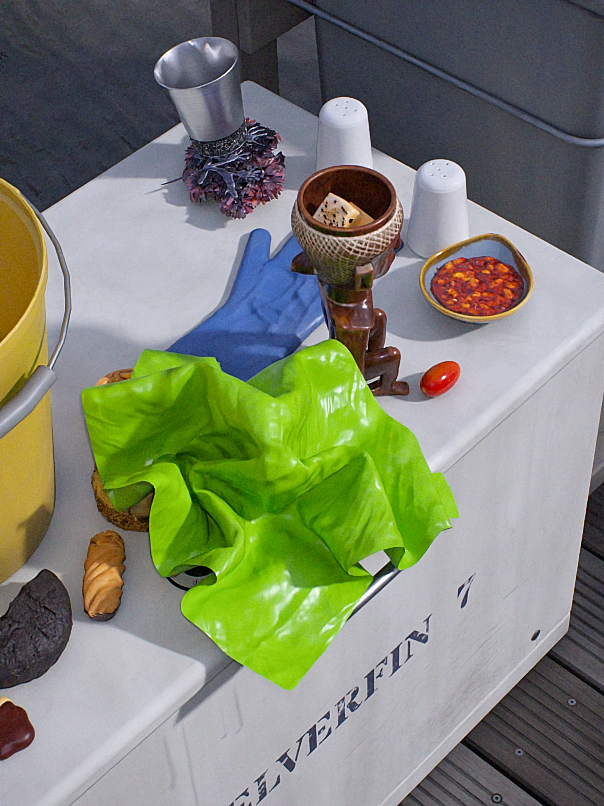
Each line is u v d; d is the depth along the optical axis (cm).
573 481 157.1
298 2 167.3
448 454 129.4
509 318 139.1
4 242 117.8
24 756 111.3
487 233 146.7
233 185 148.3
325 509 120.4
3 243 118.0
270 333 137.7
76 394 134.6
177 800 126.1
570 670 177.8
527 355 136.0
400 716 153.7
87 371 136.4
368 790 157.3
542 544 159.4
